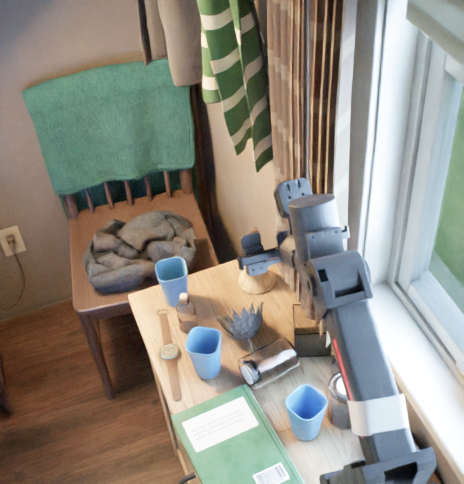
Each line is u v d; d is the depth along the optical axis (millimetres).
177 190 2191
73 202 2106
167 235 1979
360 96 1050
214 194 2313
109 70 1885
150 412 2164
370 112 1039
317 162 1093
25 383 2266
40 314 2470
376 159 1103
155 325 1490
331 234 882
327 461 1245
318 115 1030
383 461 760
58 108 1887
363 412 781
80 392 2230
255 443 1244
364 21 961
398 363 1204
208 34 1341
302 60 997
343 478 944
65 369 2297
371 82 1002
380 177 1135
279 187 960
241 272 1570
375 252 1264
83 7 1809
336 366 1387
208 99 1466
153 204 2153
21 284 2379
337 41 915
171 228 1997
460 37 818
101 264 1939
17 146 2017
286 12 1012
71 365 2307
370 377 797
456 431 1103
